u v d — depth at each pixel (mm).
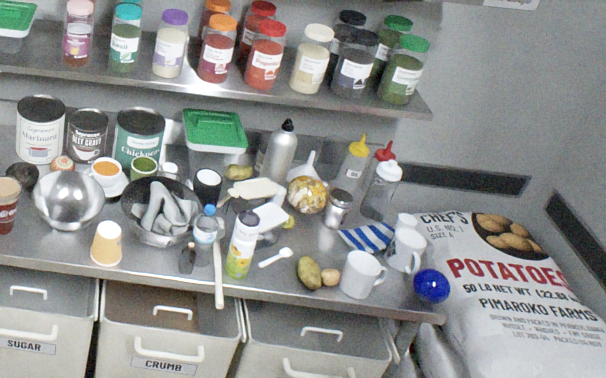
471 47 1879
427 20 1853
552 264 1841
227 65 1748
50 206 1855
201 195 1840
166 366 1822
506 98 1949
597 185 1865
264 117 2086
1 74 2122
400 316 1630
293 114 2067
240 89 1758
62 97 2140
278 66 1737
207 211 1607
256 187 1853
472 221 1976
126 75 1784
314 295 1639
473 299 1725
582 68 1871
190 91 1764
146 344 1782
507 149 2038
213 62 1735
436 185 2132
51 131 1961
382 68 1823
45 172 1992
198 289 1667
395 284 1689
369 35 1689
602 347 1601
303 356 1728
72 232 1776
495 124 1998
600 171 1860
